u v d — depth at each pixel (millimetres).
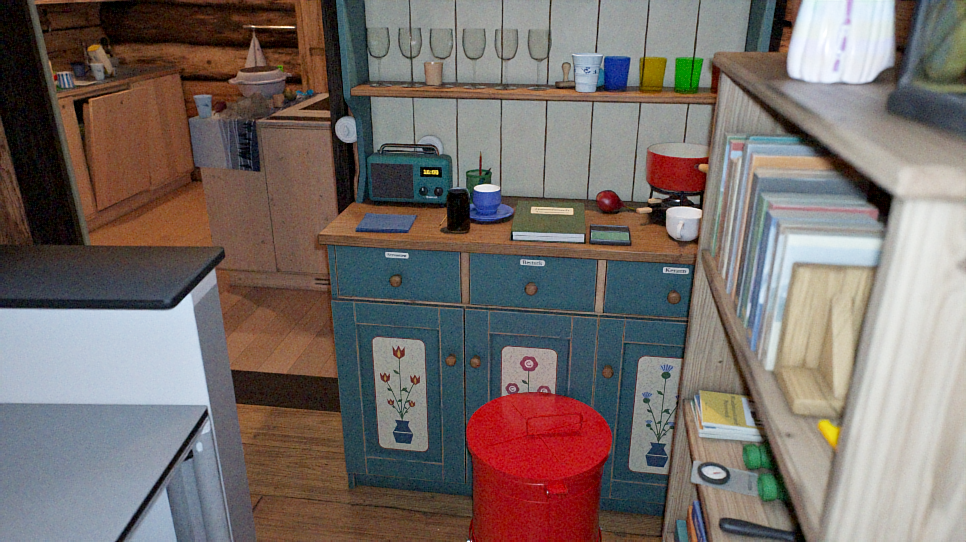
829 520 582
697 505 1393
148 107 5120
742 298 1008
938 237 479
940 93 570
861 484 560
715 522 1084
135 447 1068
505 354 2014
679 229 1838
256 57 5289
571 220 1968
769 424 784
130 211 5061
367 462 2235
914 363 516
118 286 1082
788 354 847
